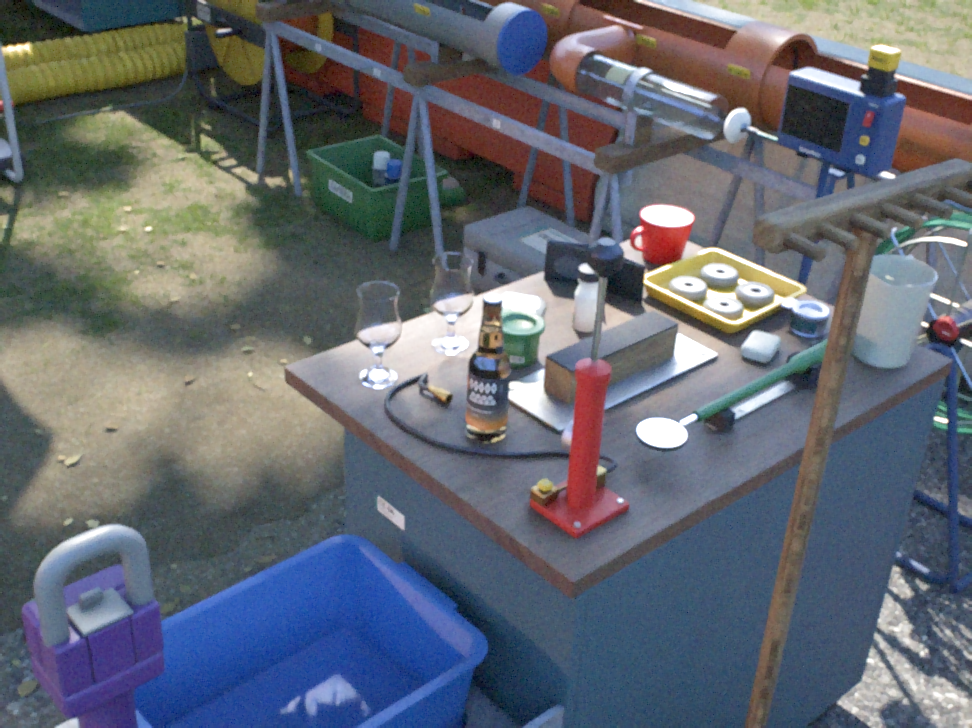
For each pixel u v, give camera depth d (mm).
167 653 1599
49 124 4882
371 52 5048
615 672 1643
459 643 1619
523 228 3783
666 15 3544
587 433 1516
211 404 3187
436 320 2024
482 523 1585
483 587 1651
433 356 1921
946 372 1986
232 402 3199
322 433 3093
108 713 1142
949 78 3332
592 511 1574
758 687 1498
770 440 1757
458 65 3663
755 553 1785
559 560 1505
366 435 1745
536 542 1533
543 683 1612
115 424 3077
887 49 2363
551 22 3582
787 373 1849
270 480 2912
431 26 3548
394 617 1723
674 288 2117
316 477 2929
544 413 1778
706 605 1747
